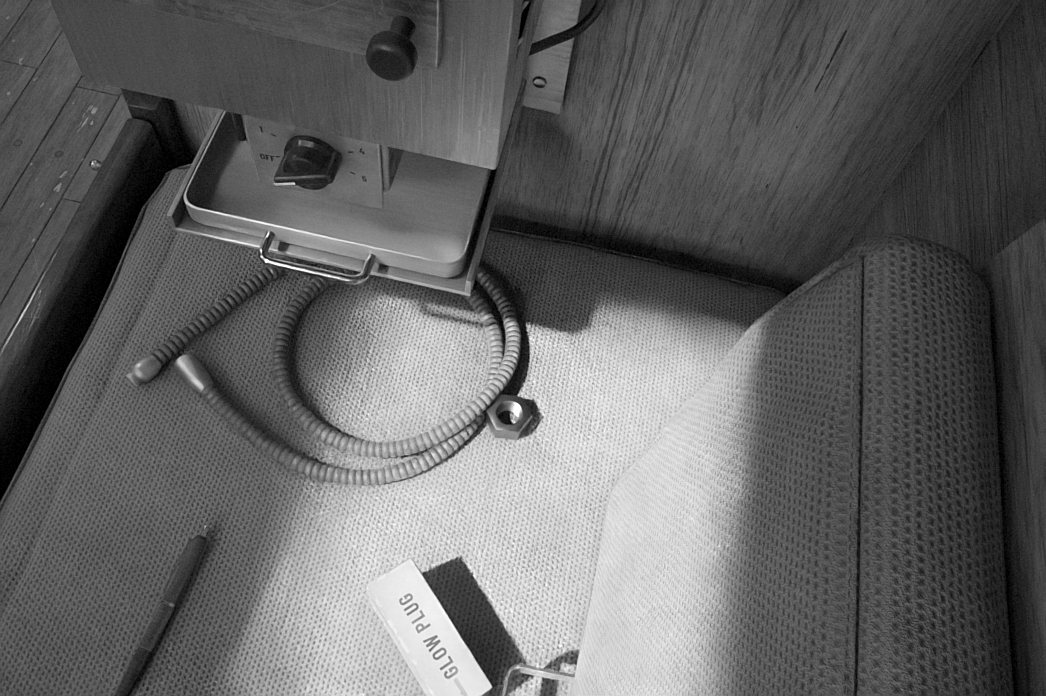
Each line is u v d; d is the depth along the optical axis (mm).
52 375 748
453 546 676
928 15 616
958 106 652
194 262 774
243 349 737
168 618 626
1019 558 326
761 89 698
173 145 868
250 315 753
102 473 679
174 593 631
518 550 677
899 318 350
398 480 692
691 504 447
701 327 790
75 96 1411
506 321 759
